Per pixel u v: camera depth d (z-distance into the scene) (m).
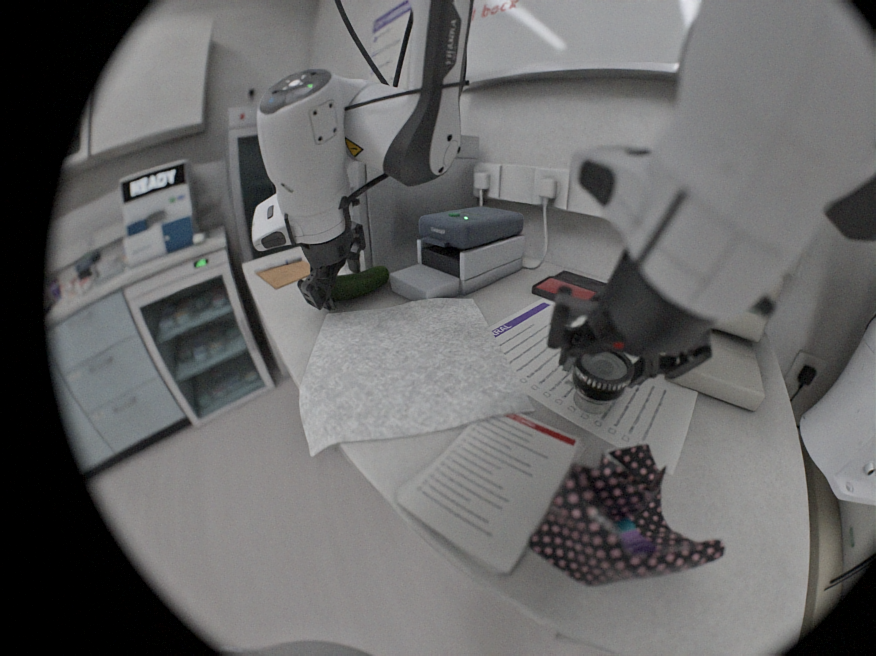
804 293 0.353
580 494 0.130
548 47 0.491
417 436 0.235
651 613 0.090
